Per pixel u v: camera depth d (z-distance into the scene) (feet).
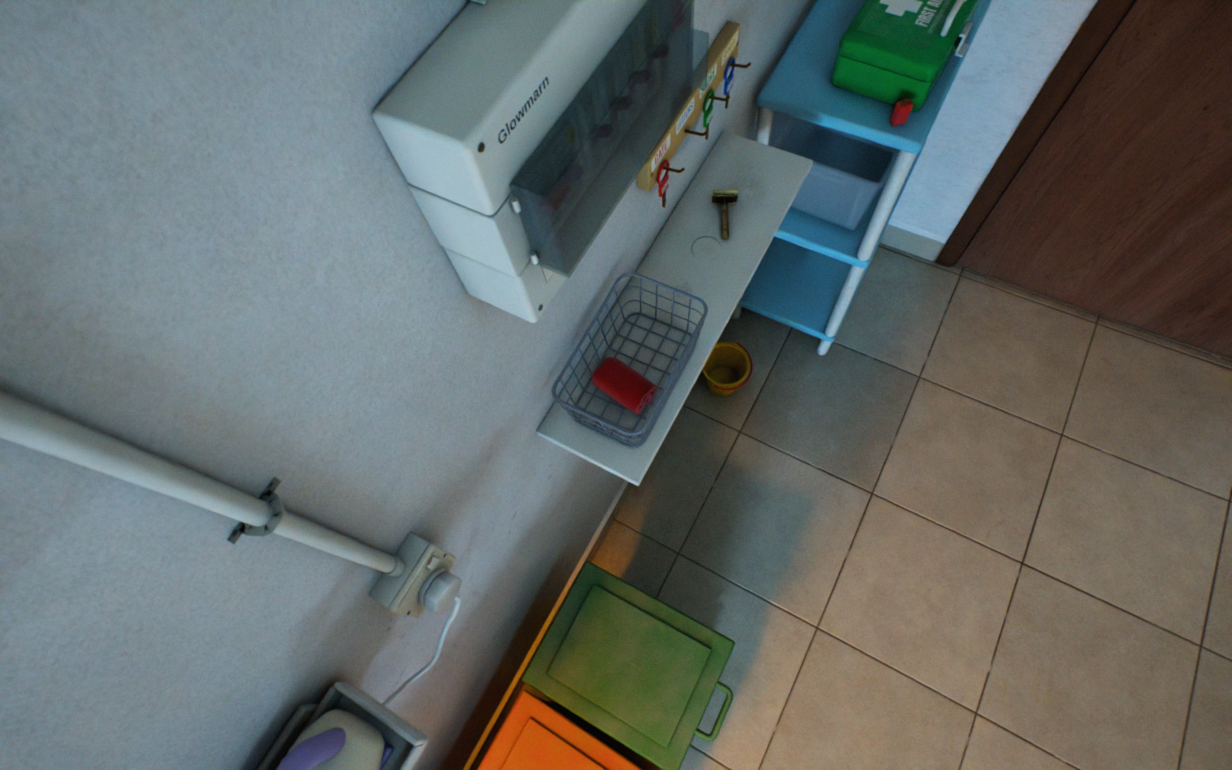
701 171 3.894
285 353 1.568
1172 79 4.399
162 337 1.265
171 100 1.099
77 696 1.453
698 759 5.164
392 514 2.361
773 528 5.856
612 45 1.778
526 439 3.245
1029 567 5.496
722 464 6.153
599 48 1.723
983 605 5.411
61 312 1.087
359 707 2.446
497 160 1.525
